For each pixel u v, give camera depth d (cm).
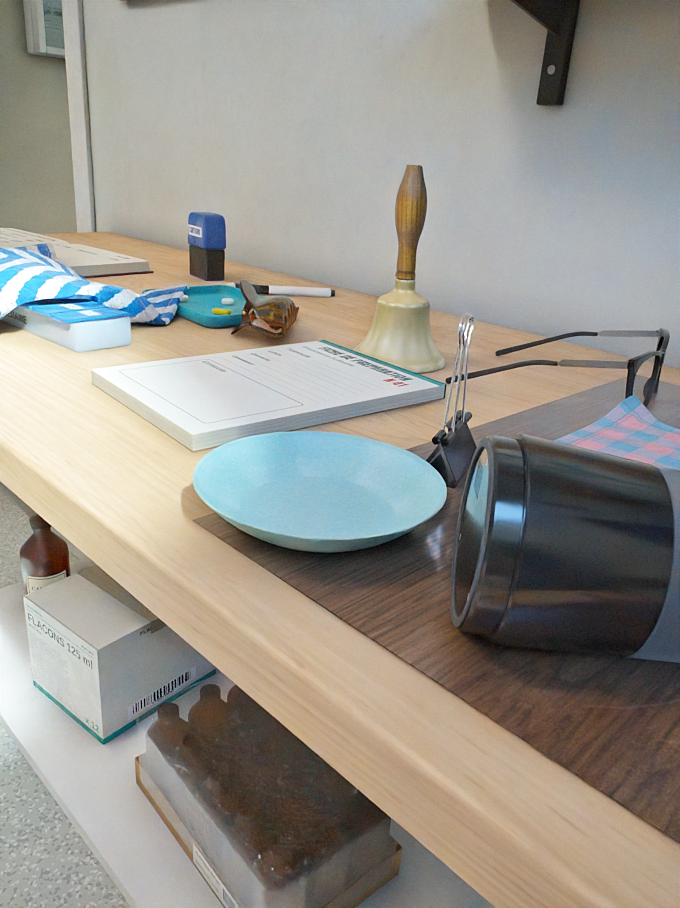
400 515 34.7
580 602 22.9
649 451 45.8
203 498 31.3
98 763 103.9
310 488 37.1
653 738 22.8
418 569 31.3
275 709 26.5
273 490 36.6
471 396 55.5
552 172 73.0
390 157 87.1
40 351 59.2
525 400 55.4
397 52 83.1
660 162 65.5
